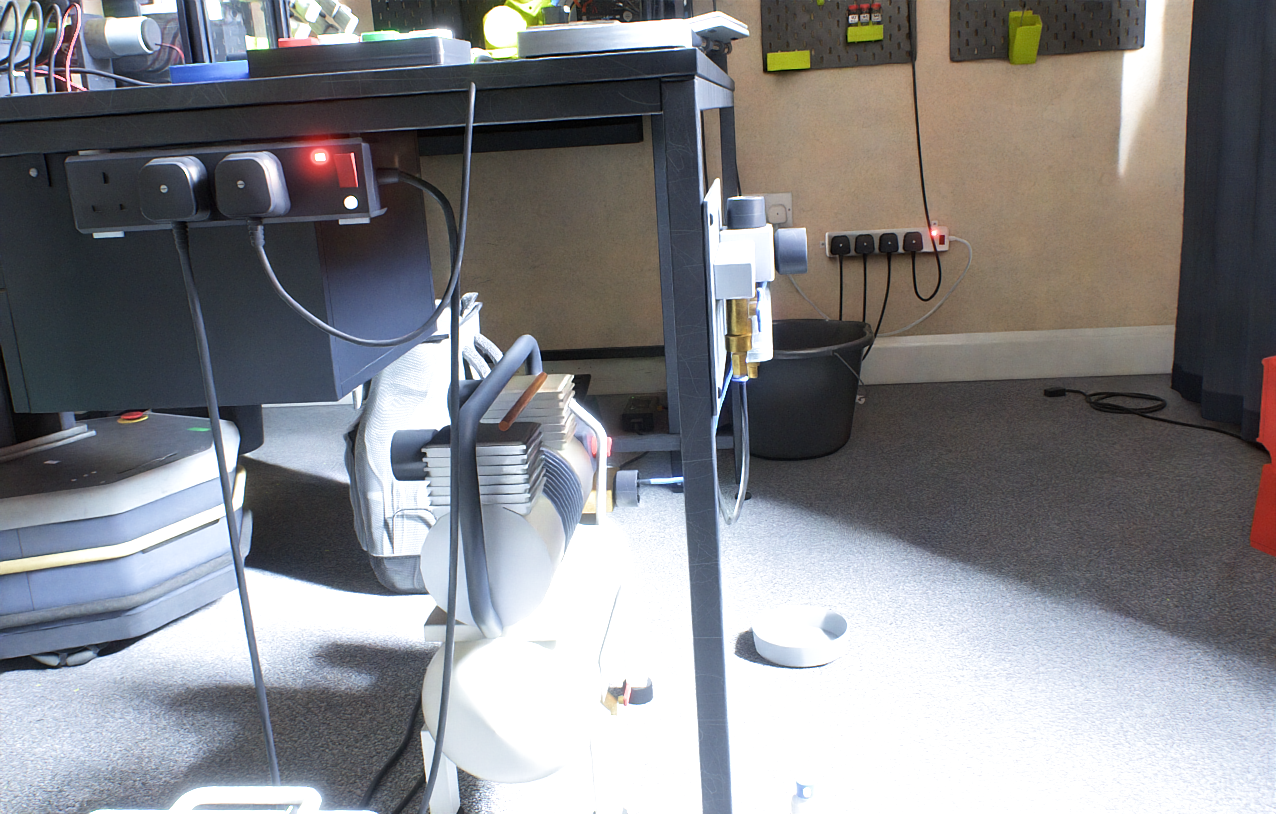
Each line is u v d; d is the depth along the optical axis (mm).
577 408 1260
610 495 1355
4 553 1570
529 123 2843
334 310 1107
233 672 1596
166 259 1088
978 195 2834
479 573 1015
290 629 1723
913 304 2916
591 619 1192
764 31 2774
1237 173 2227
